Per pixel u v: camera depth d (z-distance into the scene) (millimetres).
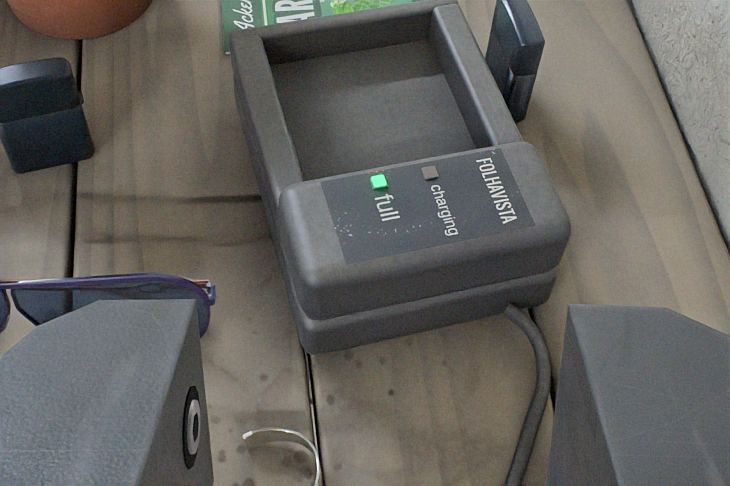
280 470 387
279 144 415
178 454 95
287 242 385
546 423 404
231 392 405
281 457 391
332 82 464
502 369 417
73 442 84
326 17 459
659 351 95
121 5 503
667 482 80
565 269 447
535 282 410
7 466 81
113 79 499
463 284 394
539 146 487
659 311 101
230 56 462
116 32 517
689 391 90
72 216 457
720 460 82
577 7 544
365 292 379
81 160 468
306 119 450
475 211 385
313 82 463
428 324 414
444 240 376
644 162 484
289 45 460
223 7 528
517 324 415
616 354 95
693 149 497
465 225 381
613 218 464
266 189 424
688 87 497
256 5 530
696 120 491
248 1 532
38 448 83
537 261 395
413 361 417
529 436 394
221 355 415
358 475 388
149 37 517
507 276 398
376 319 399
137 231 448
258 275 437
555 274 412
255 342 419
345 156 439
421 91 463
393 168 395
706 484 80
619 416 87
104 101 490
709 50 472
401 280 378
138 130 481
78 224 449
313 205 383
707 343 96
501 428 402
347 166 436
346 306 383
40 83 422
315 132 446
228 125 485
